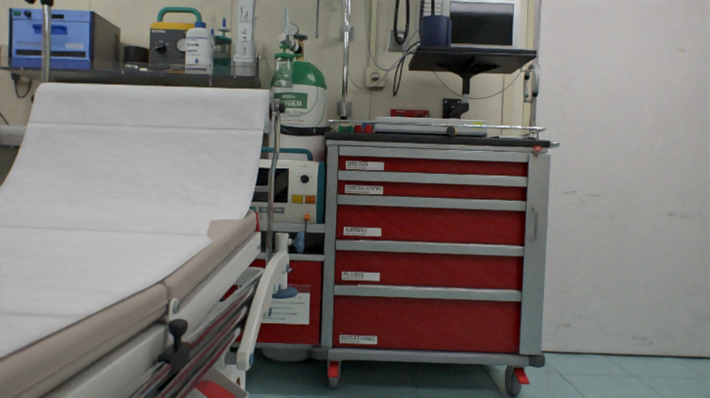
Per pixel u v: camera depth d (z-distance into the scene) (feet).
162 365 2.004
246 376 6.301
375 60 7.441
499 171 5.736
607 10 7.431
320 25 7.422
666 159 7.508
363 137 5.635
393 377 6.441
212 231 3.293
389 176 5.638
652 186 7.522
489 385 6.297
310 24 7.421
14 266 2.412
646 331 7.597
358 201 5.647
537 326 5.676
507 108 7.449
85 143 4.287
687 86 7.472
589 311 7.585
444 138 5.637
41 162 4.212
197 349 2.469
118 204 3.910
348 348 5.799
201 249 2.835
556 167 7.509
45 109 4.401
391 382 6.278
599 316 7.588
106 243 2.888
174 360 2.069
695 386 6.512
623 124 7.489
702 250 7.556
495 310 5.791
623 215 7.536
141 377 1.880
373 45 7.381
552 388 6.276
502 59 6.164
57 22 6.524
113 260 2.566
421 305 5.788
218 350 2.756
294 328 5.741
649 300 7.581
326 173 6.049
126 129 4.330
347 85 7.190
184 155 4.230
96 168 4.178
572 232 7.543
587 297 7.577
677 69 7.463
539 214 5.632
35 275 2.272
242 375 3.906
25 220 3.408
